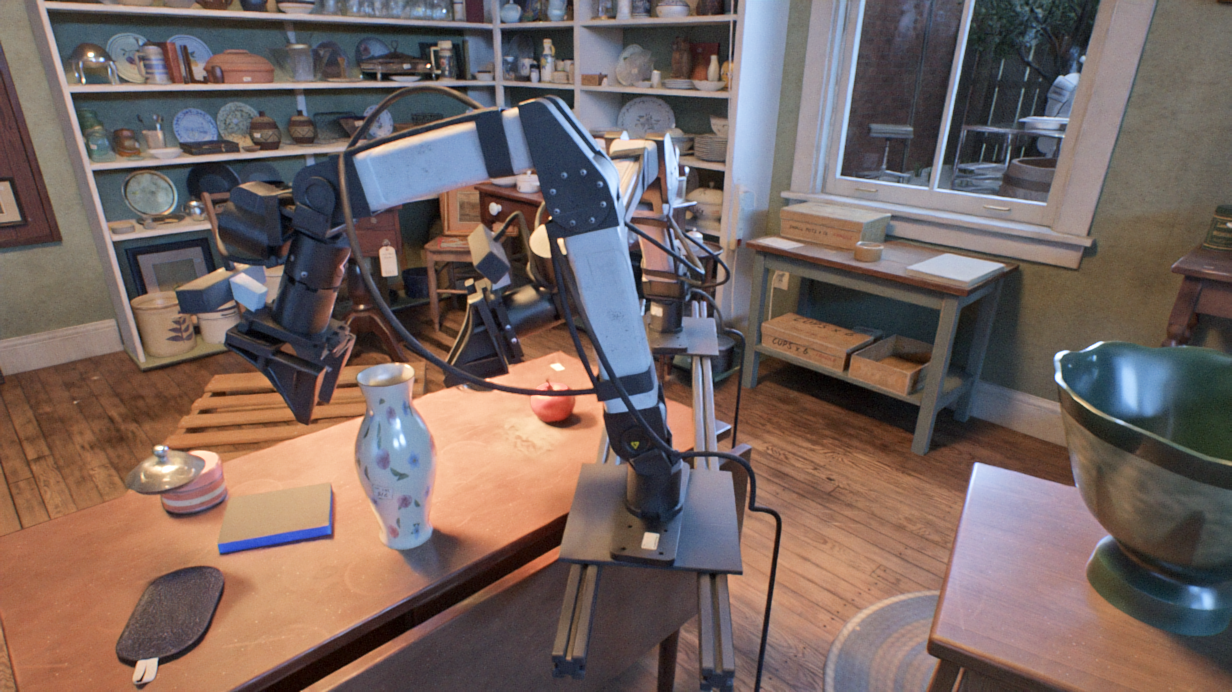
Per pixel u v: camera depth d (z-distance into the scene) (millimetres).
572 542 775
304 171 671
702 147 3086
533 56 4008
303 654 676
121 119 2996
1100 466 506
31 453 2406
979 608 555
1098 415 488
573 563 752
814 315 3150
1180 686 488
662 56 3357
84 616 714
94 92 2907
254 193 700
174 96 3101
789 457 2445
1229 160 2019
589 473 904
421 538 824
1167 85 2070
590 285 700
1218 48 1971
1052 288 2436
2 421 2611
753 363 2897
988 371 2670
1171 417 597
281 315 737
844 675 1573
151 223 2945
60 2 2627
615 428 754
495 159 652
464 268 4054
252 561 795
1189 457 441
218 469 891
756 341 2861
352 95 3629
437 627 734
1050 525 656
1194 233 2120
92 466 2335
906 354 2739
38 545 816
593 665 962
